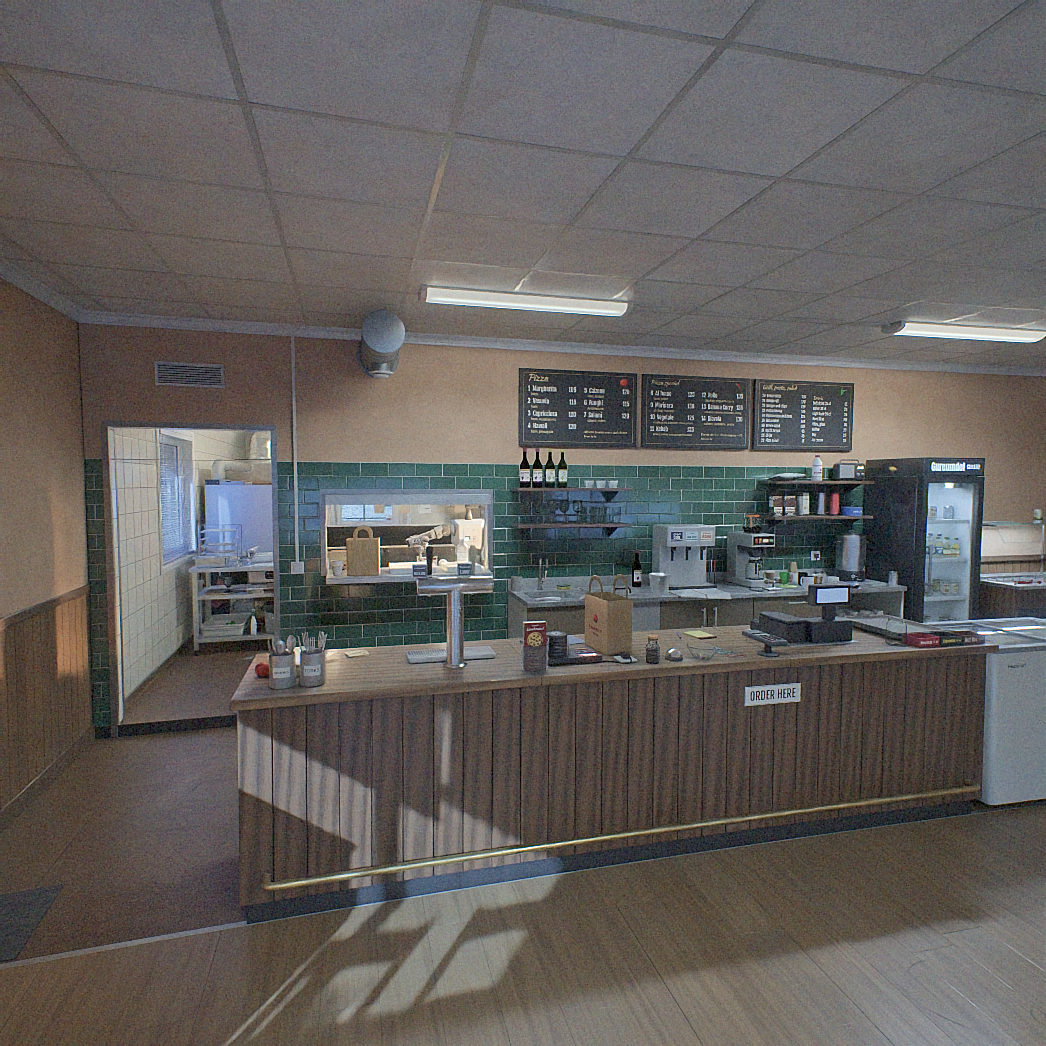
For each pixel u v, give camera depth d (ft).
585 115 6.546
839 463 18.874
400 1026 7.047
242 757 8.370
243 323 14.932
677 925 8.624
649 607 15.976
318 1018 7.158
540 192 8.247
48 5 5.180
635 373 17.459
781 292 12.539
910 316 14.395
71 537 13.762
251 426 15.238
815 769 10.600
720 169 7.662
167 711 16.558
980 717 11.386
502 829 9.313
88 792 12.311
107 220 9.295
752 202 8.532
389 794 8.875
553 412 16.944
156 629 19.510
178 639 21.940
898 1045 6.891
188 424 14.905
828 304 13.388
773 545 17.426
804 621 11.159
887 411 19.702
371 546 15.588
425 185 8.069
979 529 18.115
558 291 12.452
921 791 11.160
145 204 8.740
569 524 16.601
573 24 5.279
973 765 11.408
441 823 9.082
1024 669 11.662
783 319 14.584
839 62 5.760
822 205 8.660
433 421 16.307
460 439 16.505
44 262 11.102
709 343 17.014
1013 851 10.489
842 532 19.549
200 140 7.095
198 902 9.100
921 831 11.020
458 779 9.106
